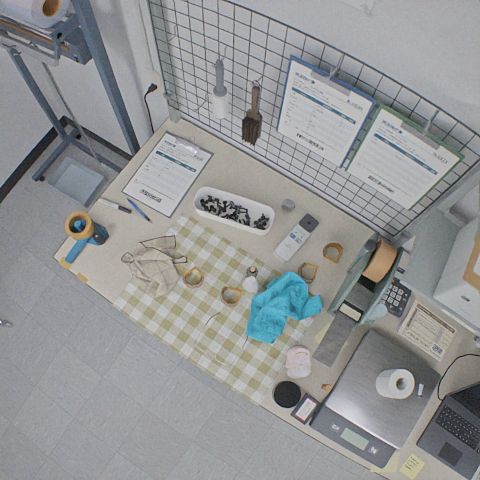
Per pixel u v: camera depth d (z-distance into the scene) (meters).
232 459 1.944
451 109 0.765
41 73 2.044
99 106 1.991
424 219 1.092
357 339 1.295
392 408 1.162
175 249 1.386
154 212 1.430
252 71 1.082
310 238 1.406
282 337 1.295
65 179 2.441
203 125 1.538
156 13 0.999
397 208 1.228
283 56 0.876
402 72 0.771
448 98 0.745
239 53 1.043
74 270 1.358
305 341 1.293
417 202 1.015
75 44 1.112
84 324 2.160
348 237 1.409
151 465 1.924
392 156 0.926
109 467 1.911
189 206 1.439
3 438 1.927
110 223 1.415
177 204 1.437
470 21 0.555
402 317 1.319
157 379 2.075
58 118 2.462
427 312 1.309
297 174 1.441
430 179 0.903
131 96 1.674
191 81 1.308
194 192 1.456
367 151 0.972
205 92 1.321
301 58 0.851
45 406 2.004
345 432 1.162
